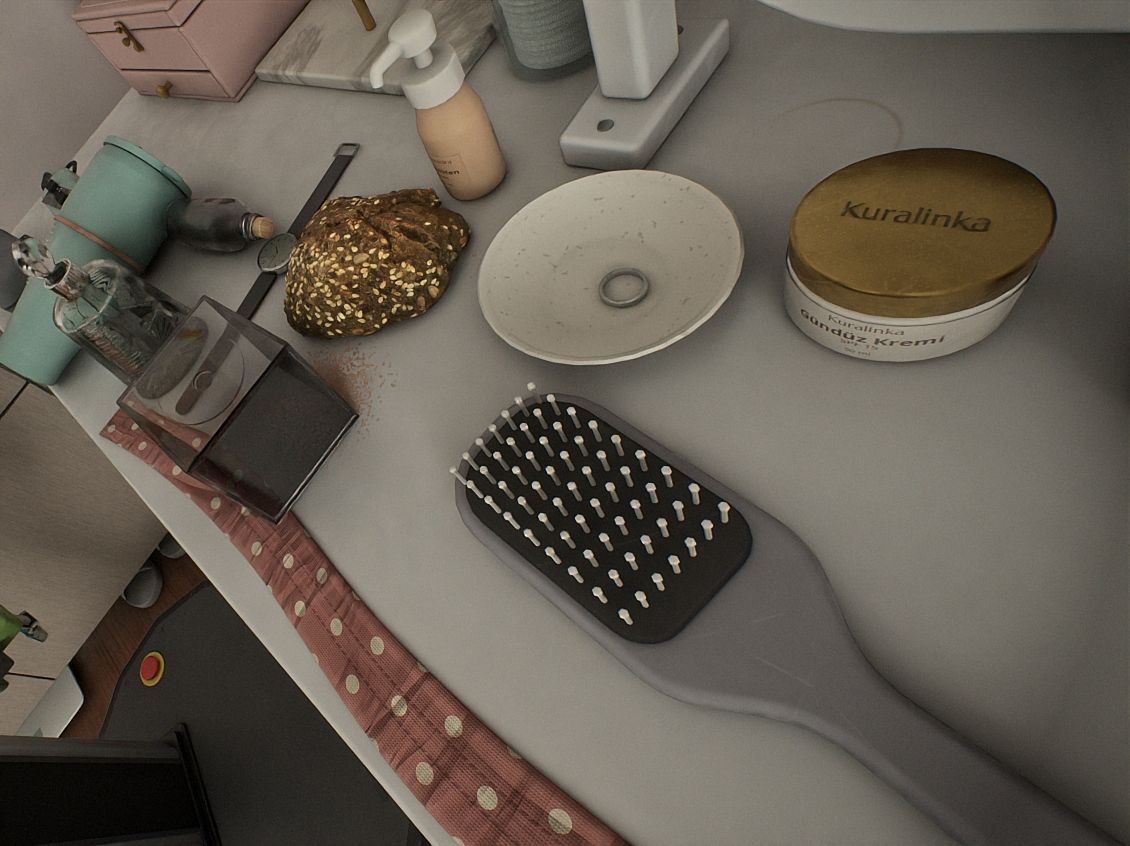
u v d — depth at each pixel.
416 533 0.286
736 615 0.199
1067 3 0.170
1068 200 0.219
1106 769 0.158
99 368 0.494
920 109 0.260
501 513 0.251
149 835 0.695
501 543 0.249
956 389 0.210
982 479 0.196
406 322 0.351
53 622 1.137
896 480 0.207
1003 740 0.169
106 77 1.168
